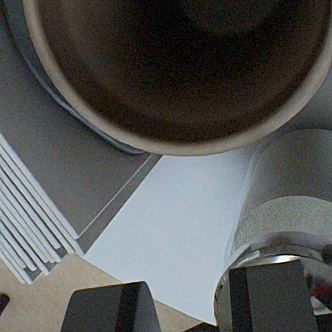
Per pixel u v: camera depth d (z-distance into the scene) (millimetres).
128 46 266
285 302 52
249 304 52
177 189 346
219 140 223
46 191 225
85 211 239
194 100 253
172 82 264
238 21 298
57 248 231
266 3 292
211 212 345
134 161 292
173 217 352
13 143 224
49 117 252
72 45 243
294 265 56
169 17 297
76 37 245
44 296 1326
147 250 365
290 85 223
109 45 257
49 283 1310
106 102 241
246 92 245
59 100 258
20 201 228
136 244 365
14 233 235
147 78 261
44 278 1309
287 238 206
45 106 254
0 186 228
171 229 356
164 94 256
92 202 246
